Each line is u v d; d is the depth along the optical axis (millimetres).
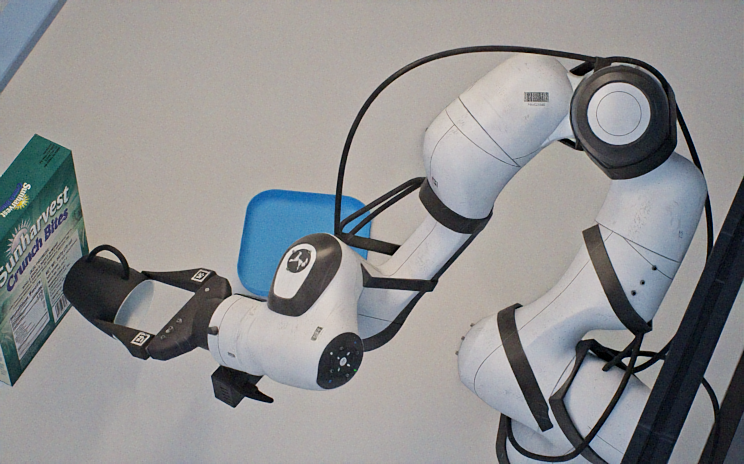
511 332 2223
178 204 2788
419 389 2632
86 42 2946
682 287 2734
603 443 2191
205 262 2735
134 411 2601
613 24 2995
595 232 2201
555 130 2217
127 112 2876
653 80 2146
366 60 2943
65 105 2880
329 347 2196
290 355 2211
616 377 2209
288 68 2930
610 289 2182
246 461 2565
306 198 2785
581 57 2202
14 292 2490
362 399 2621
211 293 2375
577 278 2207
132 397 2613
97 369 2635
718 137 2881
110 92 2895
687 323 1472
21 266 2476
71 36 2952
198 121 2870
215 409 2606
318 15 2989
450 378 2643
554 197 2813
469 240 2306
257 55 2942
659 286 2198
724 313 1478
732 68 2954
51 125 2859
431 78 2927
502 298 2716
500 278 2734
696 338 1473
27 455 2561
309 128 2869
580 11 3008
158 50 2942
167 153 2837
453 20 2991
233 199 2795
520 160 2217
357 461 2570
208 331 2278
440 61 2946
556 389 2201
